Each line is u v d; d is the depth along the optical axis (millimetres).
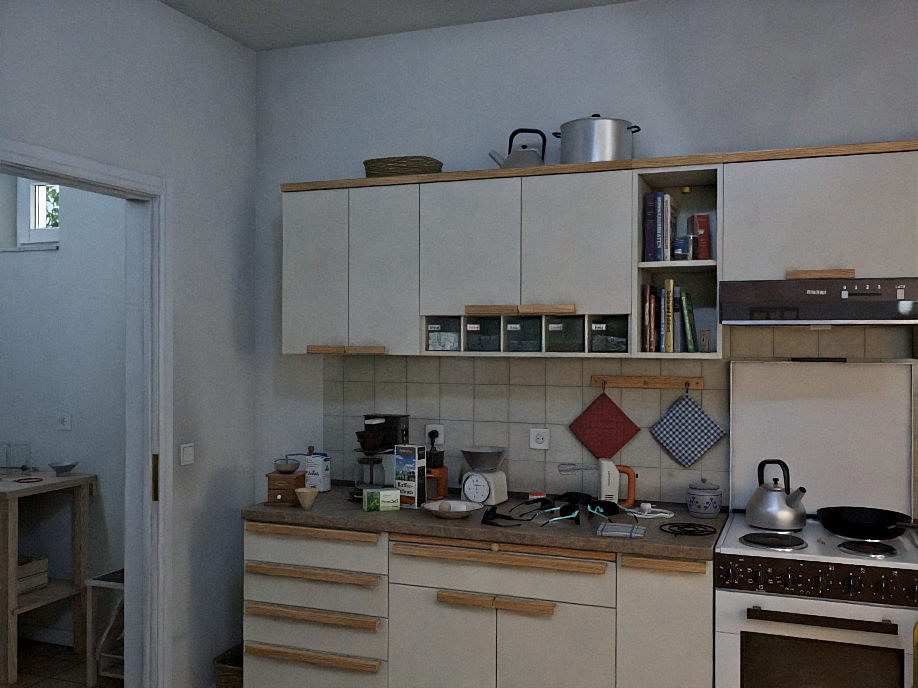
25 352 4513
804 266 2878
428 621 3071
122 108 3237
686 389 3295
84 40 3066
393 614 3119
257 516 3297
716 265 3001
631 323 3099
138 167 3315
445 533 3027
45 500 4464
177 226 3521
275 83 3983
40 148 2871
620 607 2832
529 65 3557
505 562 2939
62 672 4044
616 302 3097
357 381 3831
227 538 3832
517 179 3228
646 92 3390
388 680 3126
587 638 2870
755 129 3247
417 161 3485
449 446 3677
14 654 3918
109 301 4320
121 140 3232
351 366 3842
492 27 3613
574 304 3126
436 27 3696
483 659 2998
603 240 3114
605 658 2849
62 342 4426
